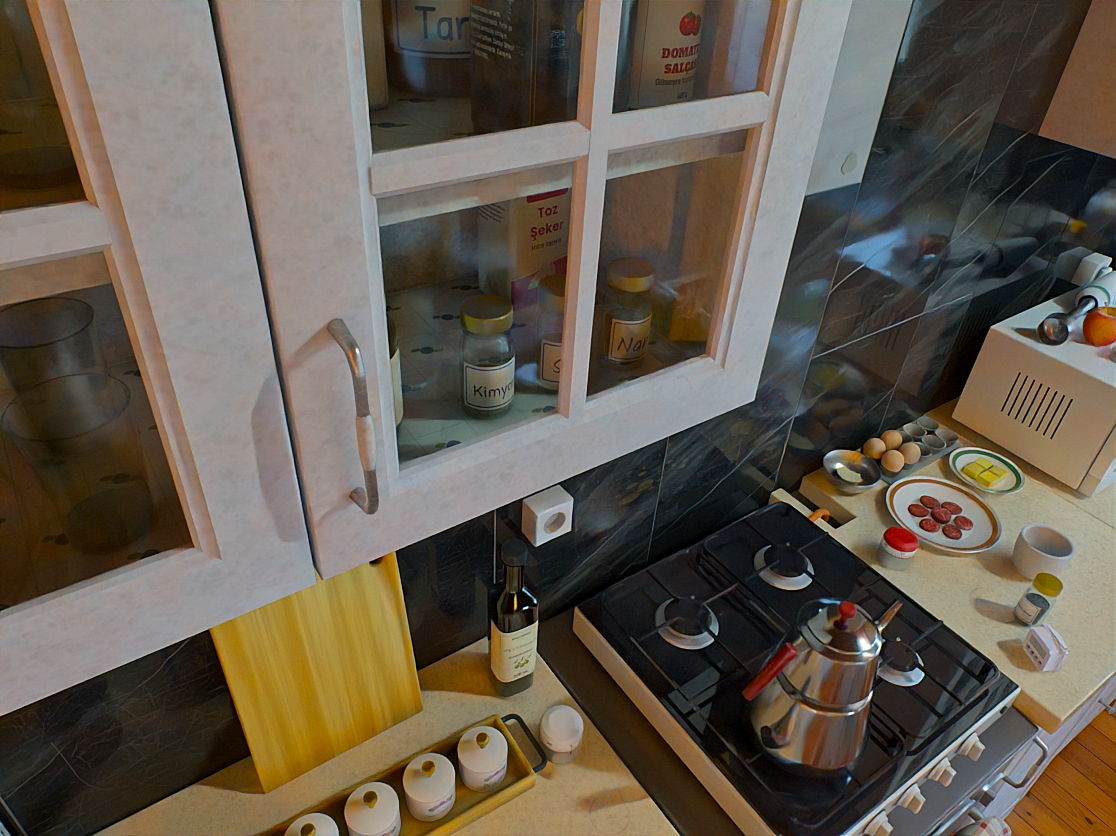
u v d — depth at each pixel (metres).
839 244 1.315
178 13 0.333
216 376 0.429
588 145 0.493
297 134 0.387
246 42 0.353
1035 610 1.360
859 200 1.281
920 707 1.200
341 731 1.124
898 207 1.357
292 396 0.464
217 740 1.086
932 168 1.354
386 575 1.067
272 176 0.391
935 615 1.402
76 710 0.924
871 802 1.079
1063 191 1.688
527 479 0.625
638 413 0.663
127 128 0.345
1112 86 1.384
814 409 1.565
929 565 1.498
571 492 1.251
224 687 1.041
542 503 1.185
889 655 1.248
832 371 1.526
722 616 1.321
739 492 1.568
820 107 0.592
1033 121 1.464
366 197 0.428
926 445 1.751
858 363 1.569
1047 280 1.888
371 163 0.420
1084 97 1.424
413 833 1.055
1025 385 1.693
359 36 0.383
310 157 0.396
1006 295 1.801
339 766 1.131
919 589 1.449
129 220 0.364
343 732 1.127
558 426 0.617
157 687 0.976
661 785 1.167
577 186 0.509
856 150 1.212
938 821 1.147
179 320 0.402
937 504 1.618
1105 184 1.790
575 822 1.083
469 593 1.238
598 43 0.458
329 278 0.437
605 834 1.072
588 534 1.340
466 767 1.075
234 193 0.384
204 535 0.483
